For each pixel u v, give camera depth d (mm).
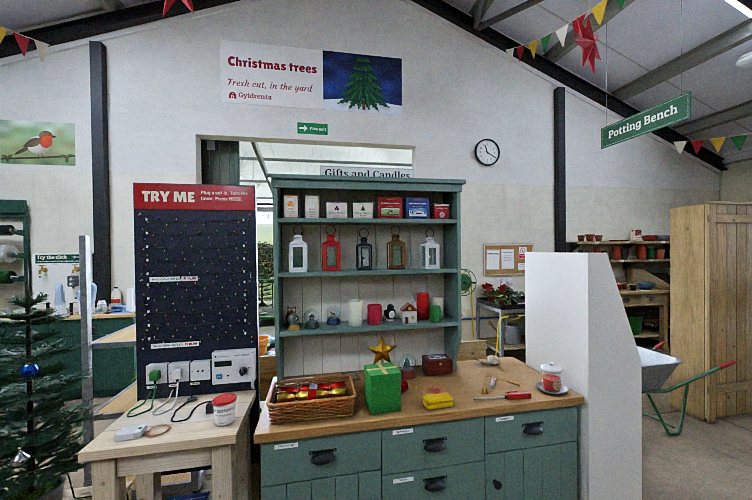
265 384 1956
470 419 1367
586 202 5229
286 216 1563
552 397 1444
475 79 4834
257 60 4229
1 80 3699
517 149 4980
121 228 3947
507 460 1403
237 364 1506
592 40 2727
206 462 1197
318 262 1742
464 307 4833
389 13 4570
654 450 2426
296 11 4324
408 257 1840
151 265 1473
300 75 4337
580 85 5112
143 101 3981
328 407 1315
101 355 3368
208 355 1523
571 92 5122
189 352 1507
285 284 1710
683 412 2629
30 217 3765
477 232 4862
